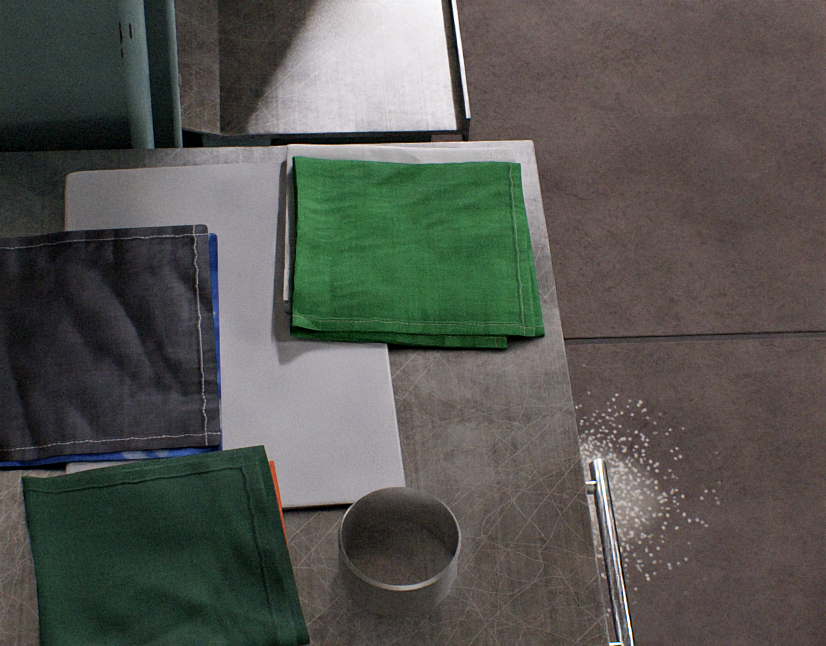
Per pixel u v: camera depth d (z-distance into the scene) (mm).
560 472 1302
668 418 2405
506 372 1351
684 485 2346
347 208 1420
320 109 1679
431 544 1263
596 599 1243
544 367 1355
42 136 1506
